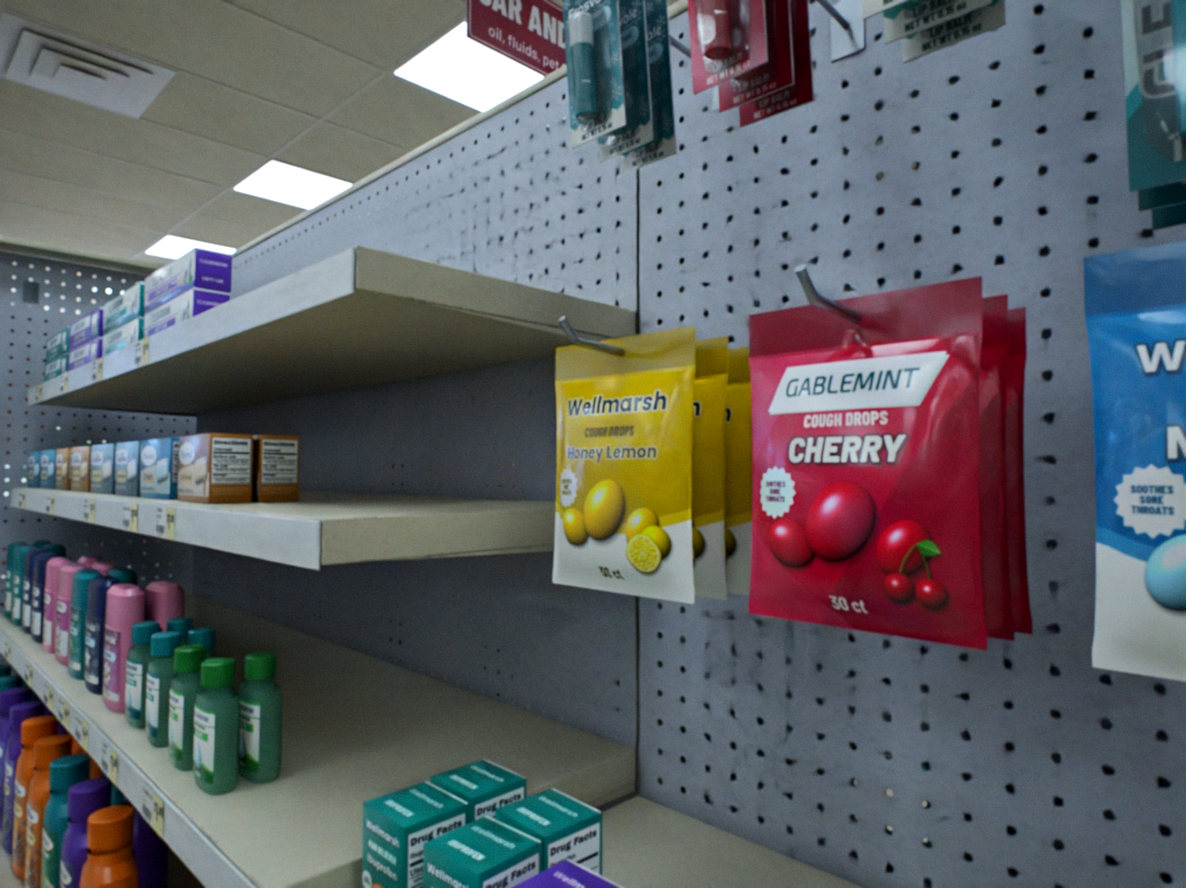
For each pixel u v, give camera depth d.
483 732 0.713
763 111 0.480
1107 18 0.437
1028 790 0.452
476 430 0.860
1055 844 0.493
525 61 2.111
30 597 1.138
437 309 0.552
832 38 0.558
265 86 3.262
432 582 0.913
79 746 1.006
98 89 3.214
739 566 0.490
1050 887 0.443
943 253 0.498
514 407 0.812
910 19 0.389
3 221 5.032
